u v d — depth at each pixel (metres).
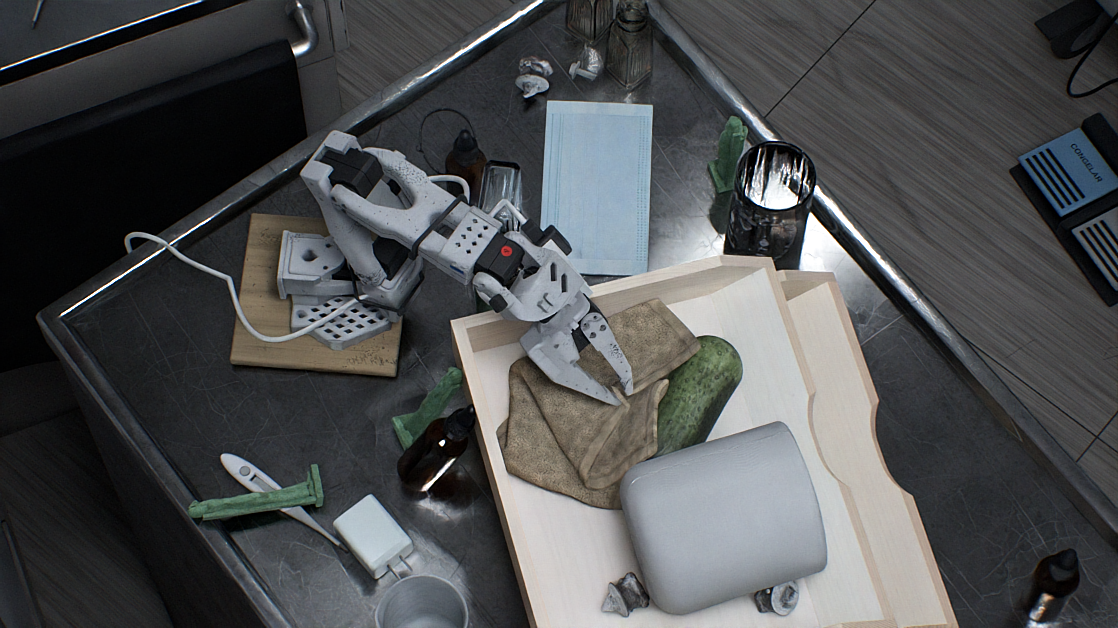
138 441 2.173
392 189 2.081
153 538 2.545
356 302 2.156
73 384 2.315
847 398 2.178
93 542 3.085
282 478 2.175
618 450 2.076
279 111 2.593
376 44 3.380
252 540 2.152
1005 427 2.201
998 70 3.372
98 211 2.619
